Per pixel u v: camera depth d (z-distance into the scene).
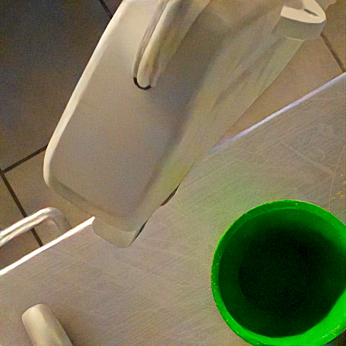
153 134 0.250
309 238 0.538
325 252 0.529
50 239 1.496
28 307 0.589
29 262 0.592
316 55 1.519
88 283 0.589
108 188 0.258
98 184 0.259
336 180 0.593
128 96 0.249
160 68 0.238
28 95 1.526
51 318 0.569
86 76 0.251
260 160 0.596
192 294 0.587
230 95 0.296
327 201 0.591
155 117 0.248
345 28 1.524
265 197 0.593
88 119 0.254
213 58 0.243
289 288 0.577
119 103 0.250
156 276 0.589
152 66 0.239
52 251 0.593
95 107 0.252
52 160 0.261
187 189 0.595
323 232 0.508
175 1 0.229
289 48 0.411
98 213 0.264
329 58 1.518
